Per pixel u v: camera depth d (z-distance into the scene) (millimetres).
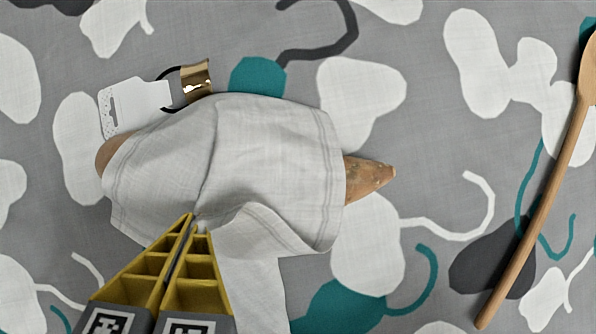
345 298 234
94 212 225
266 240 168
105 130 222
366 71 227
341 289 234
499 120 232
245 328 230
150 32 220
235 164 167
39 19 214
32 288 225
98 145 222
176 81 222
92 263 226
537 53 231
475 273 238
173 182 171
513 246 238
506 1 228
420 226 234
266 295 216
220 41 222
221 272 224
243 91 225
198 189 171
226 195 167
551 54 231
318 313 234
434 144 231
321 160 191
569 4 230
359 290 235
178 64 222
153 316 96
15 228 222
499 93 231
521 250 224
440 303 238
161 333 86
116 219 221
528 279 241
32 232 223
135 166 172
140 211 180
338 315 235
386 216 232
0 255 223
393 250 234
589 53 225
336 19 224
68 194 223
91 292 228
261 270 204
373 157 230
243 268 213
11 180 220
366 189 196
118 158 174
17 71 216
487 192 235
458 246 236
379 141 230
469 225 235
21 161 220
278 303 216
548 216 238
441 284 237
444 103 230
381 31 226
